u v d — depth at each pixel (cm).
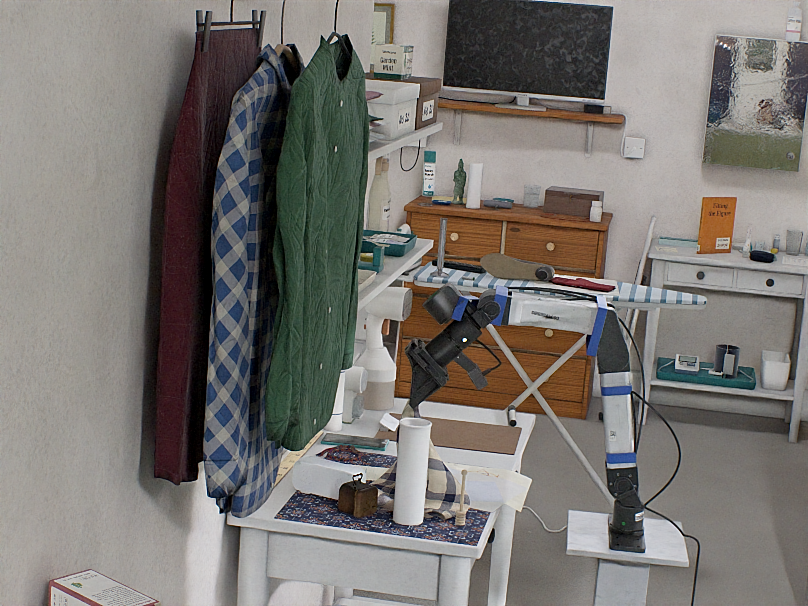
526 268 502.6
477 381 301.7
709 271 648.0
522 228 655.7
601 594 304.9
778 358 677.1
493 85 675.1
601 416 662.5
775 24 663.9
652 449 628.3
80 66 201.0
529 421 375.6
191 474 241.2
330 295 251.5
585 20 662.5
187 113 226.4
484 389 671.9
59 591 203.1
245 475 238.1
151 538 251.7
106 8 207.6
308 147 225.4
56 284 201.1
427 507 304.4
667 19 672.0
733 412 696.6
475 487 320.7
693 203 684.6
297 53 247.6
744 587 482.2
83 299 211.1
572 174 692.3
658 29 673.5
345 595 393.3
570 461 603.3
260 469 247.5
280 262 224.0
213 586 291.9
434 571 292.6
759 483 592.5
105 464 226.6
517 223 655.7
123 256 224.7
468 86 677.2
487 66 674.0
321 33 328.8
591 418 669.0
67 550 215.1
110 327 222.6
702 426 669.3
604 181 690.2
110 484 229.7
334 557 295.9
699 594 473.7
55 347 203.1
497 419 375.2
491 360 668.9
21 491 197.0
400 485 294.2
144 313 236.6
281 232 221.7
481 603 454.2
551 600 460.4
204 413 254.7
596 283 500.4
